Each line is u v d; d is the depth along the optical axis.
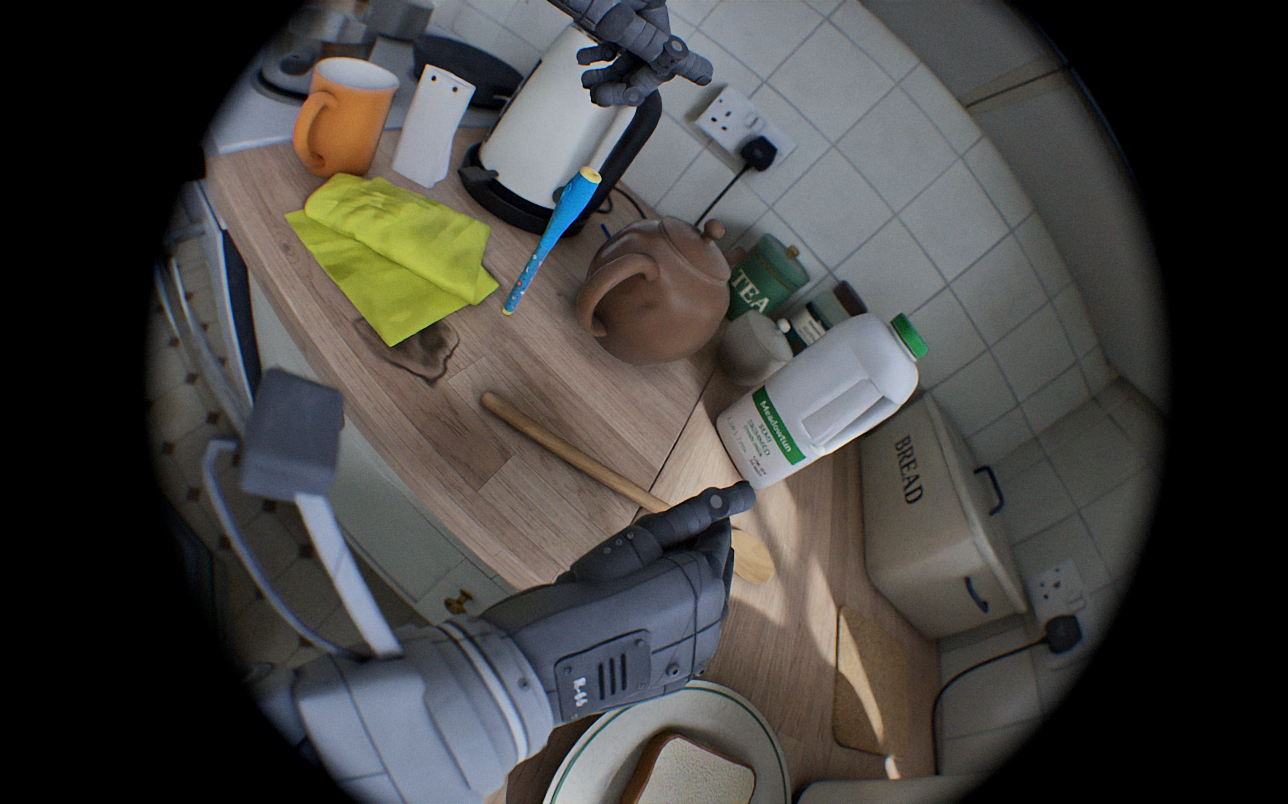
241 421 0.581
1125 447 0.389
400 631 0.097
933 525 0.413
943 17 0.277
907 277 0.588
